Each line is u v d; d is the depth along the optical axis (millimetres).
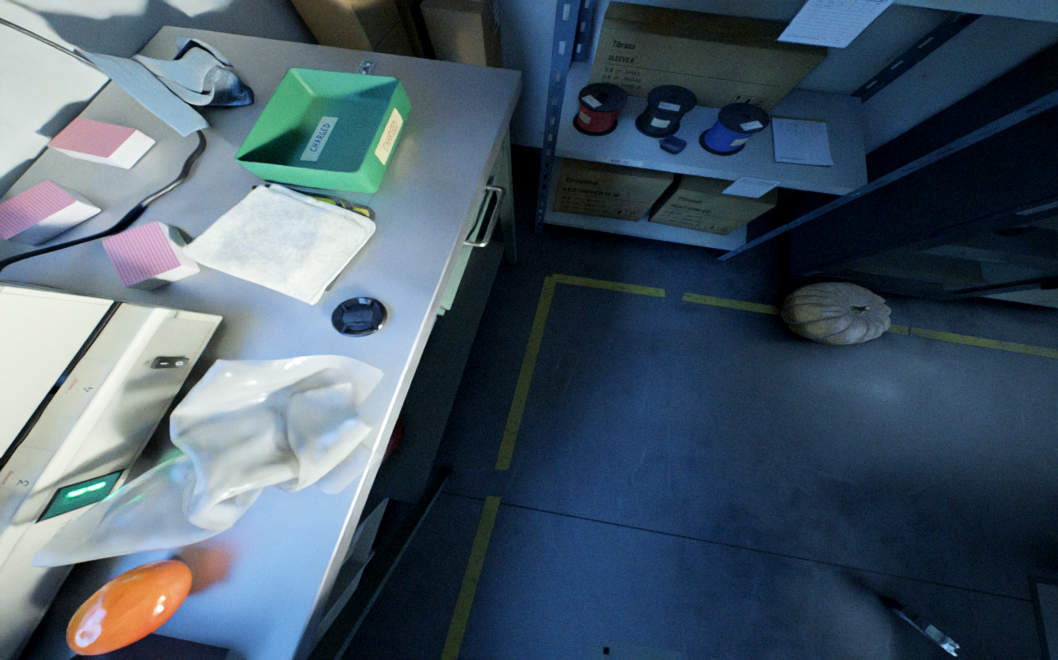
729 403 1008
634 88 729
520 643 817
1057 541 900
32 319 195
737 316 1098
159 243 295
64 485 208
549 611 838
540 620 832
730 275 1146
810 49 597
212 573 232
